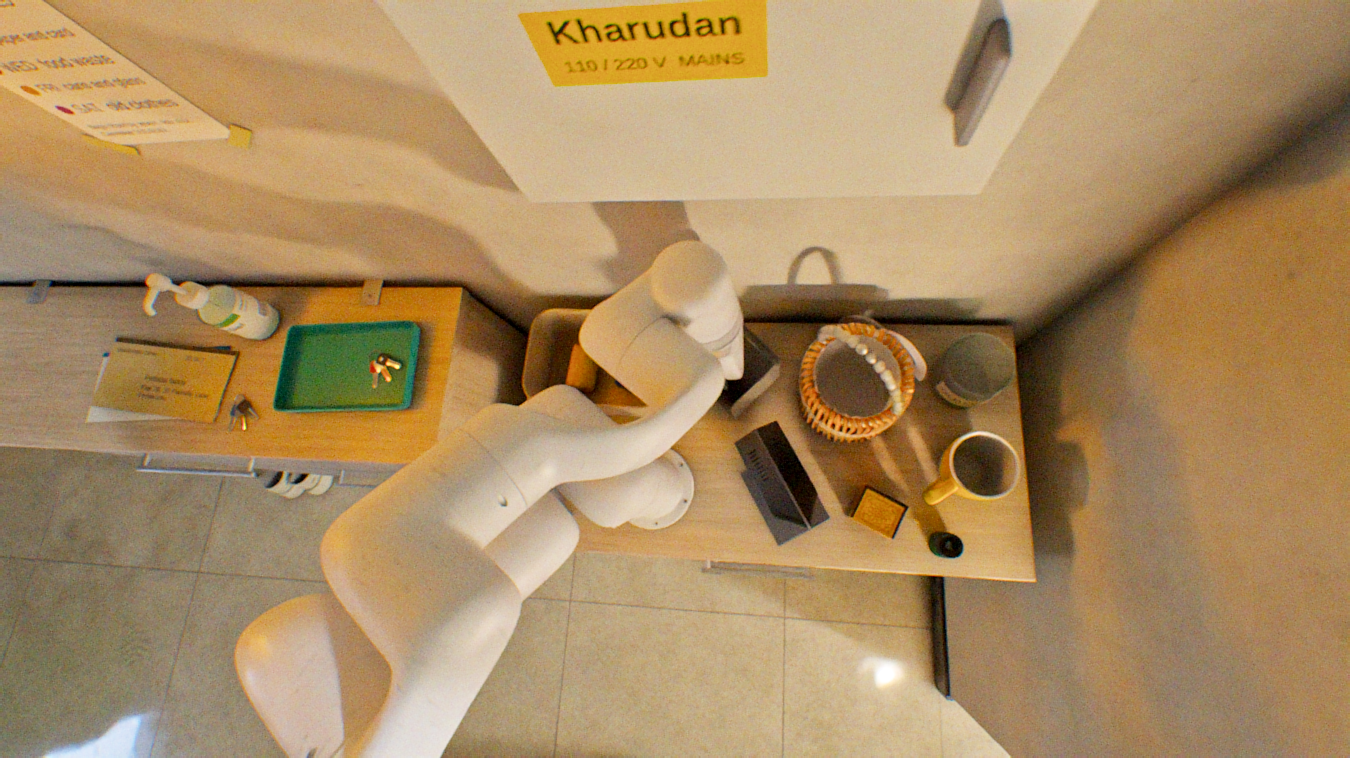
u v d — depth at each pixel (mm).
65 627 1841
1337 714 440
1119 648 719
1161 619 642
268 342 896
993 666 1131
